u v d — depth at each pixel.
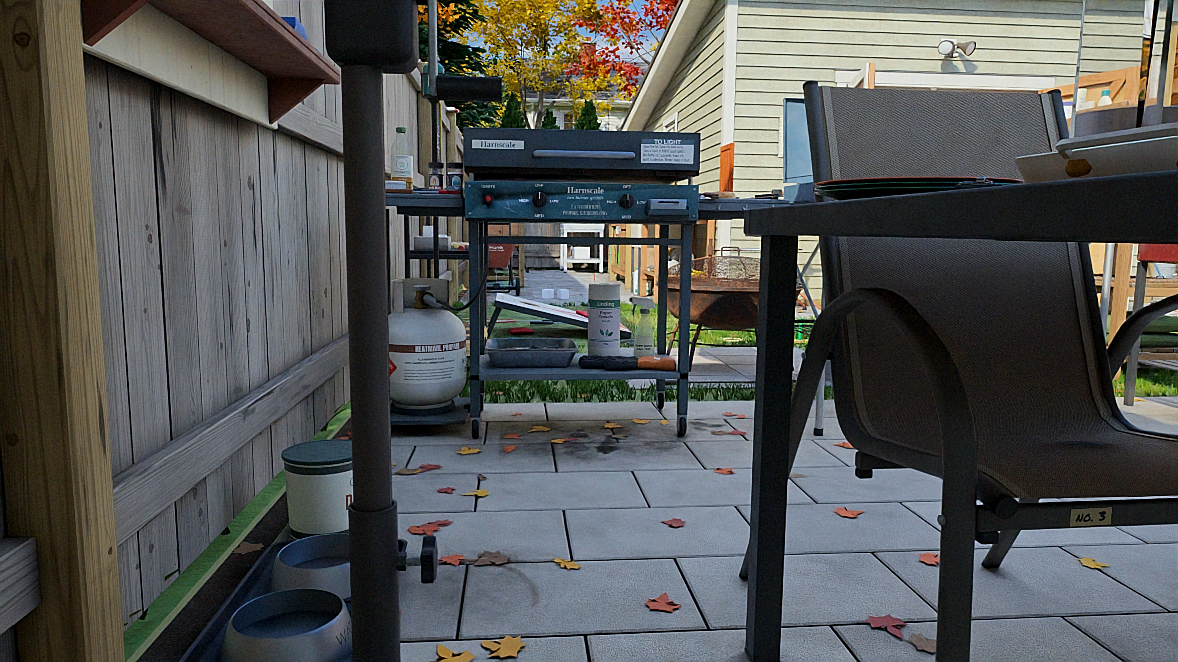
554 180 2.808
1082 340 1.299
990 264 1.312
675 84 9.473
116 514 1.166
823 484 2.178
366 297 0.734
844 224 0.854
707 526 1.859
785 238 1.175
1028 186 0.549
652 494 2.081
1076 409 1.264
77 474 0.972
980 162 1.350
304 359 2.339
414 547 1.718
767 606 1.249
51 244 0.931
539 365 2.699
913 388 1.248
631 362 2.673
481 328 2.954
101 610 1.027
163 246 1.409
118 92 1.252
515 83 30.137
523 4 26.353
